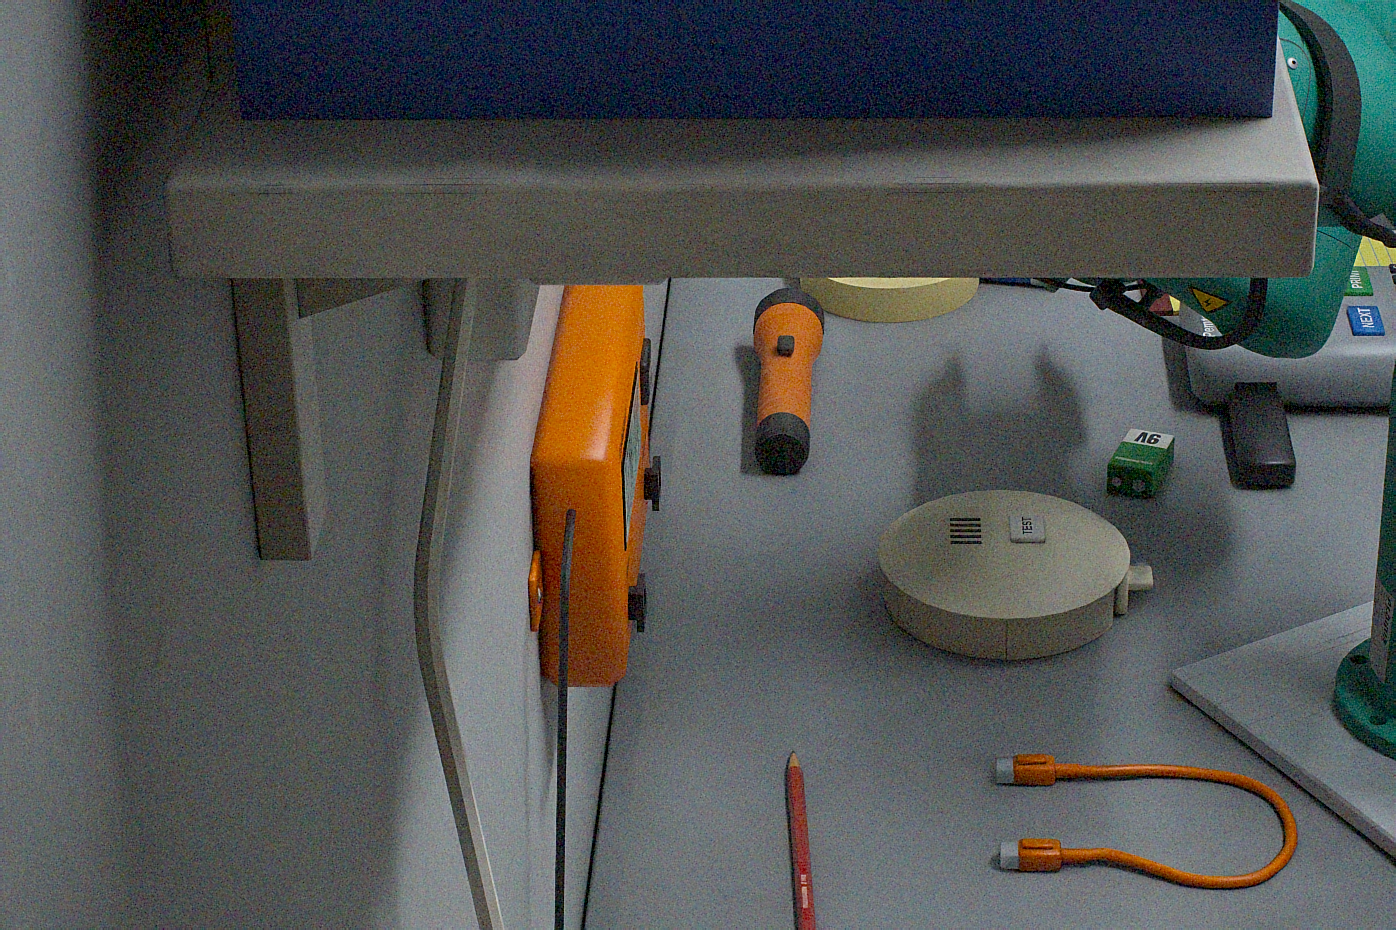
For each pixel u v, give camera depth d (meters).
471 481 1.122
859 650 1.720
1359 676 1.647
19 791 0.538
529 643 1.305
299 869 0.795
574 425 1.317
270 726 0.757
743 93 0.596
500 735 1.208
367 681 0.899
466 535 1.109
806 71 0.594
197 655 0.677
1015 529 1.739
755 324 1.994
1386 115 1.443
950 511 1.766
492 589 1.182
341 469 0.855
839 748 1.642
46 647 0.555
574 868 1.496
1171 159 0.579
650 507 1.856
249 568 0.732
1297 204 0.572
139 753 0.625
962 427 1.930
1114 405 1.949
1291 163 0.576
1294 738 1.619
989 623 1.700
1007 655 1.707
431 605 0.917
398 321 0.954
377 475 0.915
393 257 0.585
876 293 2.042
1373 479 1.864
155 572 0.638
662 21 0.591
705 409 1.957
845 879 1.546
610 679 1.344
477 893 0.947
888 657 1.714
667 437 1.928
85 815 0.583
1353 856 1.552
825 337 2.035
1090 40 0.588
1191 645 1.717
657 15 0.590
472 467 1.124
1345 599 1.753
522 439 1.278
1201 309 1.721
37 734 0.550
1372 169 1.446
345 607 0.862
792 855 1.564
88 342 0.584
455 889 1.083
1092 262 0.579
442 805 1.051
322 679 0.827
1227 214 0.573
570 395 1.339
